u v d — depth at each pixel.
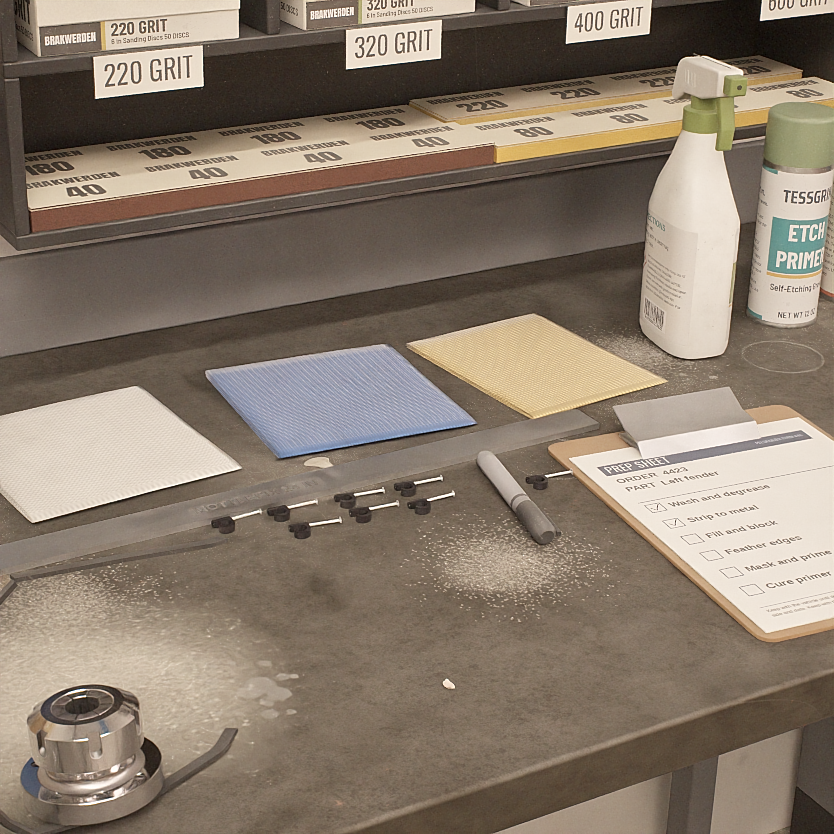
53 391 1.552
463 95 1.749
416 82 1.745
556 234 1.868
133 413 1.504
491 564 1.301
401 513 1.367
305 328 1.693
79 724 1.008
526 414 1.528
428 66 1.745
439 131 1.629
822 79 1.843
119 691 1.040
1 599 0.962
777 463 1.448
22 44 1.407
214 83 1.641
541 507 1.381
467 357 1.629
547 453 1.465
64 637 1.200
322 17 1.474
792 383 1.603
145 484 1.386
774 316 1.717
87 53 1.388
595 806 2.280
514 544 1.328
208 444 1.455
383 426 1.488
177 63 1.420
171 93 1.624
